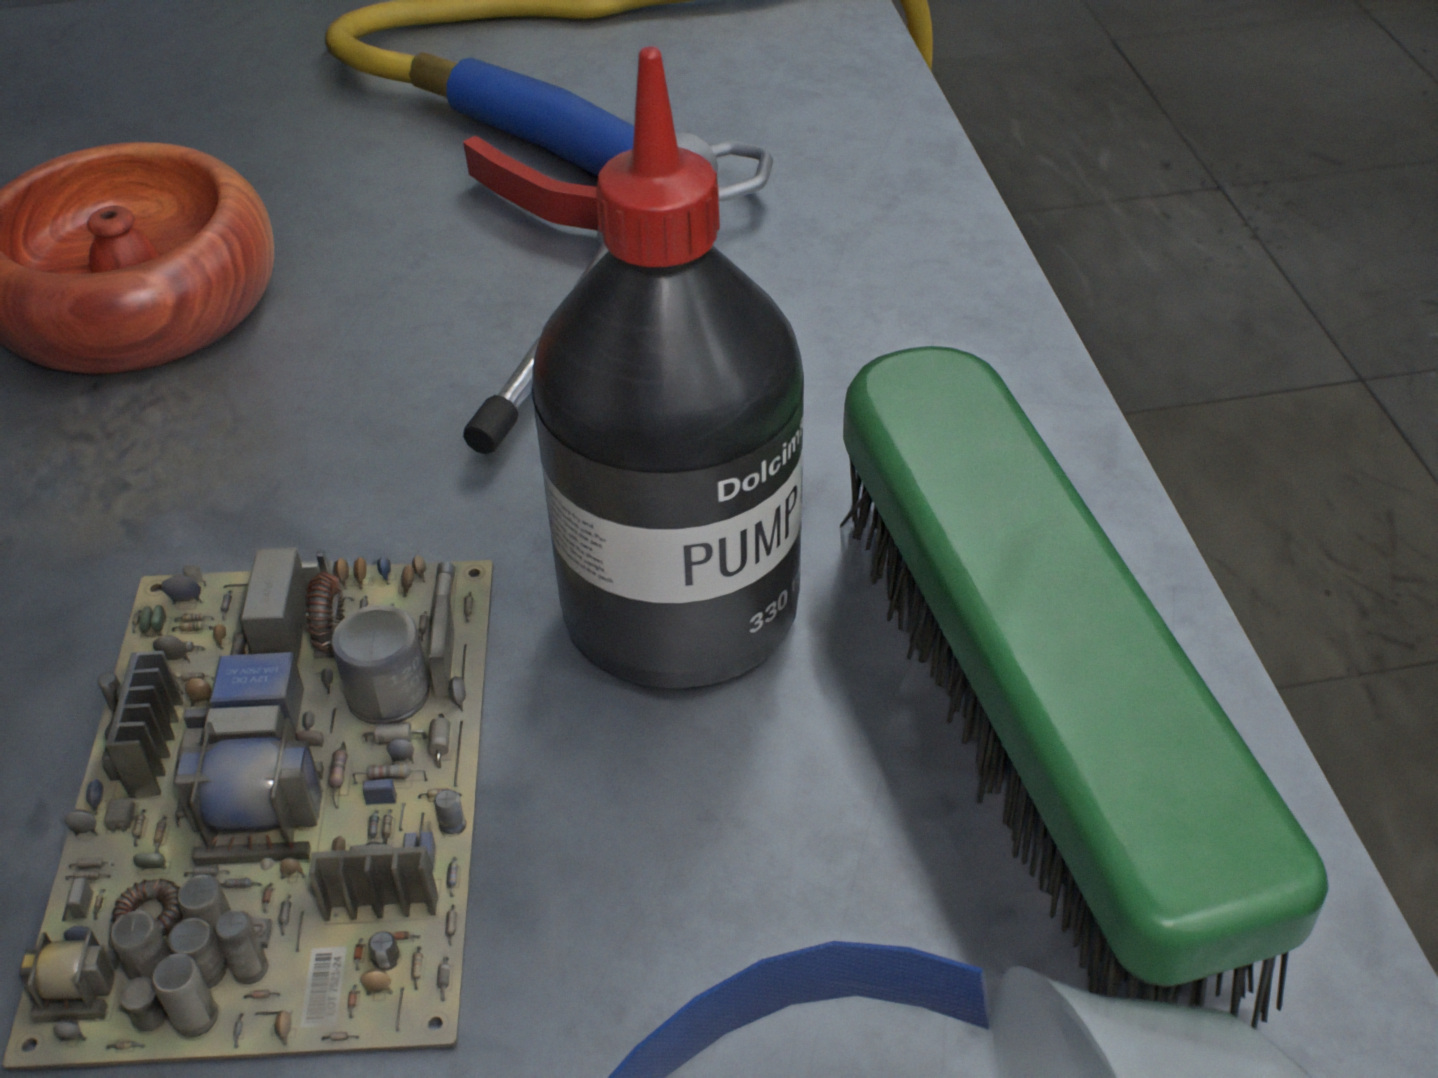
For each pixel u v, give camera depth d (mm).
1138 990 370
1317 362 1865
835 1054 360
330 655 441
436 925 382
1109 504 482
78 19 711
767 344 378
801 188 605
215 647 445
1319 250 2019
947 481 409
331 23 673
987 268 568
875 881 391
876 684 435
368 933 381
